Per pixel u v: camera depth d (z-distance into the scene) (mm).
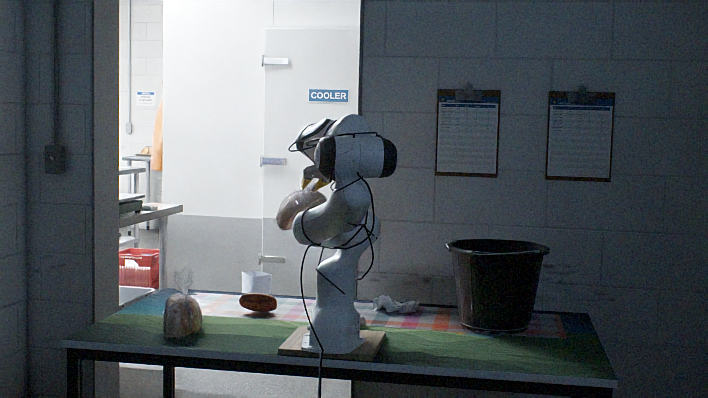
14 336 3520
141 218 4351
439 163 3198
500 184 3165
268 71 6476
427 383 2379
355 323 2510
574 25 3065
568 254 3136
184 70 6695
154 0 10078
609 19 3039
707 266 3042
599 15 3045
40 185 3546
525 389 2335
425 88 3191
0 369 3434
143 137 10250
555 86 3096
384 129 3235
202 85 6676
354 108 6367
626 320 3114
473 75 3152
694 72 2997
